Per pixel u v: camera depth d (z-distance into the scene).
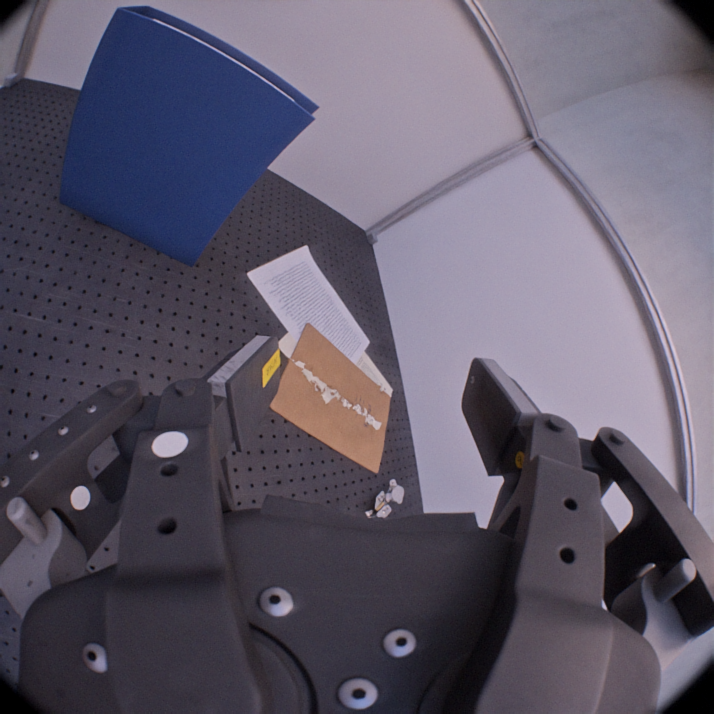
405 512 0.617
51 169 0.214
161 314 0.356
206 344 0.402
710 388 0.286
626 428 0.383
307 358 0.544
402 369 0.810
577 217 0.505
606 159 0.537
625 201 0.504
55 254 0.232
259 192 0.608
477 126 0.569
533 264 0.588
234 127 0.226
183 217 0.326
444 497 0.647
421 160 0.696
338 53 0.376
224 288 0.459
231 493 0.055
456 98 0.490
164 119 0.195
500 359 0.622
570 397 0.490
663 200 0.397
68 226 0.250
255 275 0.522
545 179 0.566
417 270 0.829
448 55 0.373
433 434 0.708
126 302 0.316
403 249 0.878
